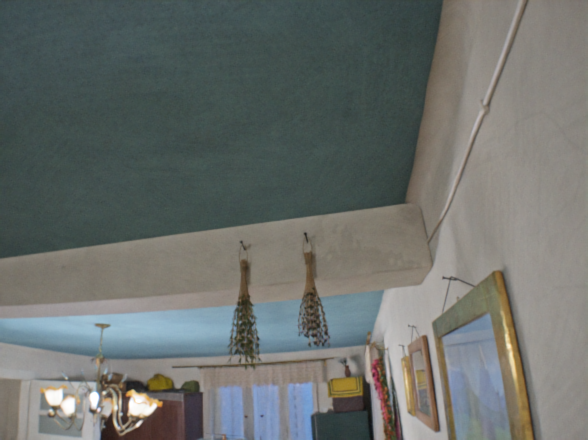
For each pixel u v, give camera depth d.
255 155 0.693
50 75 0.466
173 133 0.615
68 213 0.857
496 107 0.397
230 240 0.969
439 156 0.671
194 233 0.999
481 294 0.490
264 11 0.413
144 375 5.333
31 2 0.359
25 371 3.820
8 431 5.353
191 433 4.489
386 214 0.912
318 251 0.911
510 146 0.379
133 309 1.104
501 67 0.357
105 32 0.416
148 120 0.578
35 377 3.949
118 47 0.440
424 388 1.071
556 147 0.288
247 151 0.679
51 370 4.247
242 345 0.823
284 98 0.556
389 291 1.814
